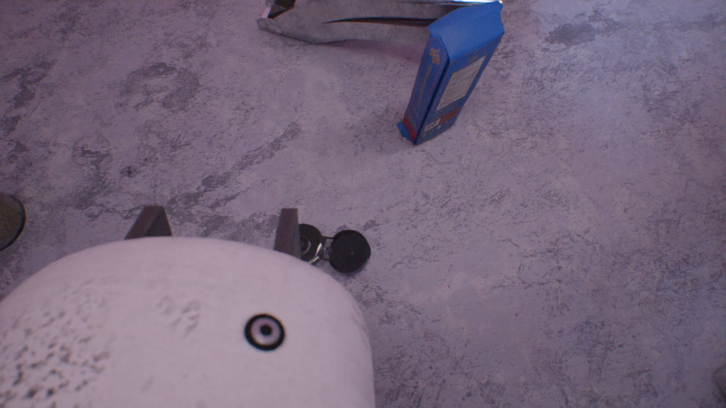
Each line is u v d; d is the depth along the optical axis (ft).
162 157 0.947
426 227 0.926
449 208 0.941
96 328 0.188
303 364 0.203
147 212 0.335
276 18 0.977
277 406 0.181
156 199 0.919
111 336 0.185
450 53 0.633
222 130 0.972
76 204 0.908
